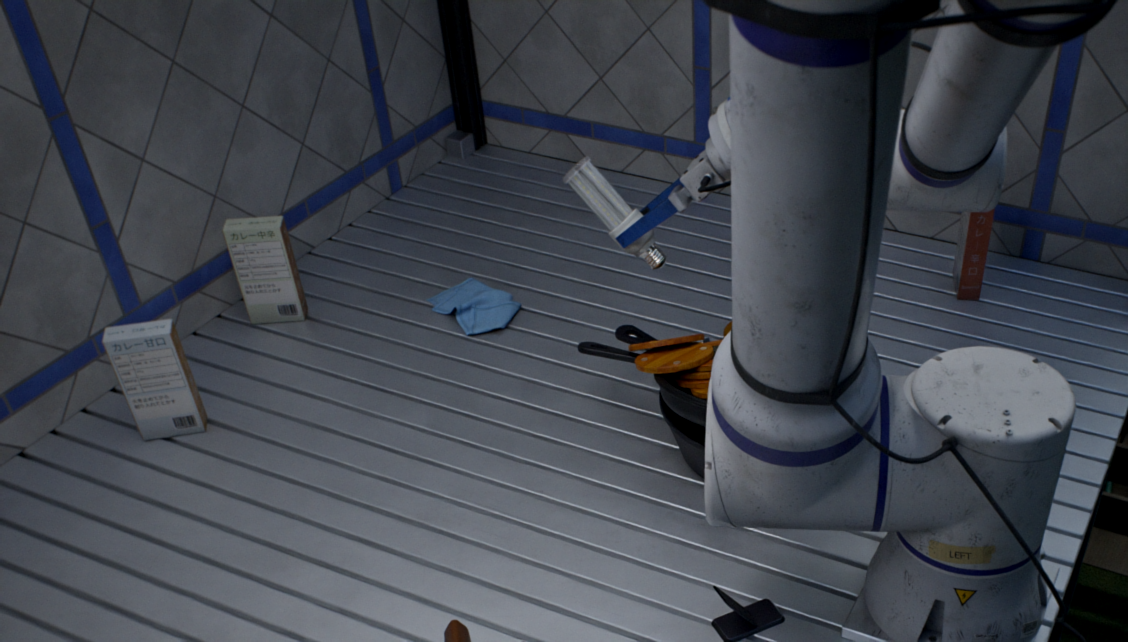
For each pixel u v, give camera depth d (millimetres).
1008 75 859
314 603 1356
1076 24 744
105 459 1533
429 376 1675
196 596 1355
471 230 1985
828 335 942
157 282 1670
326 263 1905
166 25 1563
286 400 1628
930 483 1118
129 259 1615
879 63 720
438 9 2053
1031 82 903
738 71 755
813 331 933
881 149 792
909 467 1114
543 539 1418
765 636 1300
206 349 1722
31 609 1333
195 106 1643
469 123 2177
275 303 1752
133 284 1633
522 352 1716
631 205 2059
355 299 1823
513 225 1998
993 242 1921
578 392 1642
